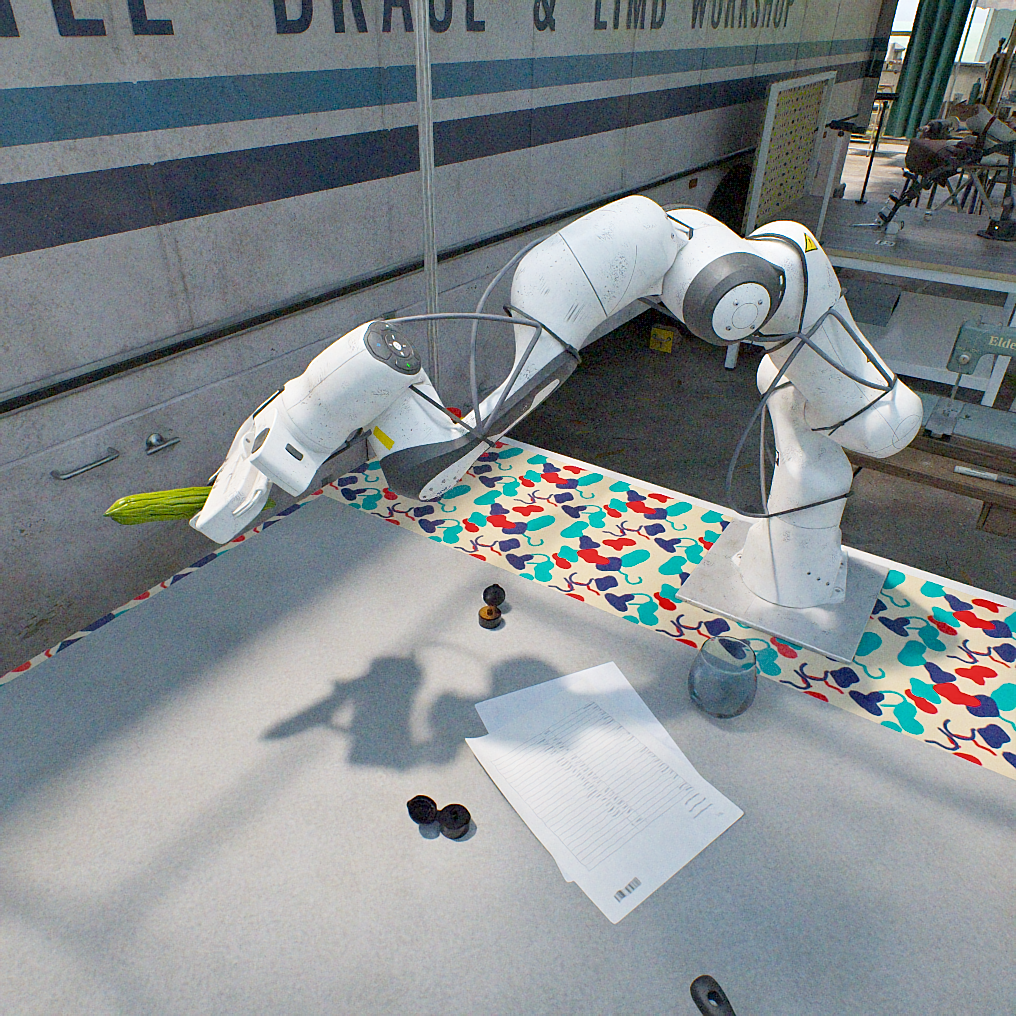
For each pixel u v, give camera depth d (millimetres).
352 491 1517
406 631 1176
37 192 1375
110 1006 730
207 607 1213
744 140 4170
